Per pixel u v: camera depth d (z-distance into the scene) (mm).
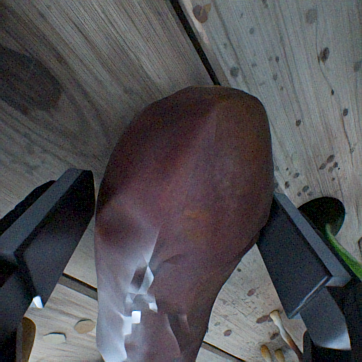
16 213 52
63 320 133
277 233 67
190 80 89
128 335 74
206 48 87
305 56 99
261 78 97
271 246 69
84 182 66
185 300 63
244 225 54
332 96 113
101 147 92
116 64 79
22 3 65
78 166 92
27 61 72
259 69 95
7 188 88
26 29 68
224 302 178
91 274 123
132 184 52
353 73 110
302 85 105
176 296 60
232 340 215
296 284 55
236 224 52
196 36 85
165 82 87
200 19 80
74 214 61
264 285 183
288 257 60
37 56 72
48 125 82
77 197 61
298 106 110
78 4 69
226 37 86
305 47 97
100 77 80
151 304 62
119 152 56
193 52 86
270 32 89
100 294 87
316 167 134
